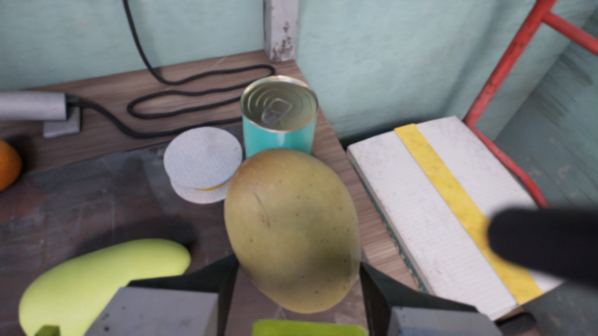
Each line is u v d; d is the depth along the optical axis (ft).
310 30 1.875
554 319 3.552
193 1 1.550
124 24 1.527
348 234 0.563
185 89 1.642
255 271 0.534
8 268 1.125
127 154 1.409
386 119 2.758
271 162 0.480
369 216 1.311
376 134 2.877
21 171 1.335
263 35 1.802
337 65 2.137
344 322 1.090
